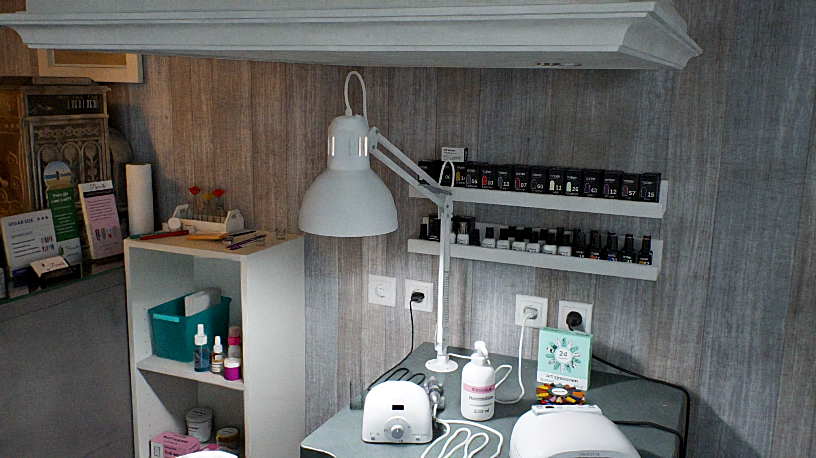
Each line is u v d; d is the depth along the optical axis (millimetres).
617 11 581
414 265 2004
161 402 2208
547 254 1741
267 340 2001
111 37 814
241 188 2186
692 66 1648
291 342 2117
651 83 1687
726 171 1657
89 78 2145
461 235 1839
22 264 1915
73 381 1930
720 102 1638
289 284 2077
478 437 1490
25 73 2447
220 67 2143
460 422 1547
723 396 1743
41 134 2007
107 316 2014
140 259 2071
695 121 1664
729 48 1613
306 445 1444
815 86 1562
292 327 2114
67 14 802
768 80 1594
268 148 2125
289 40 728
